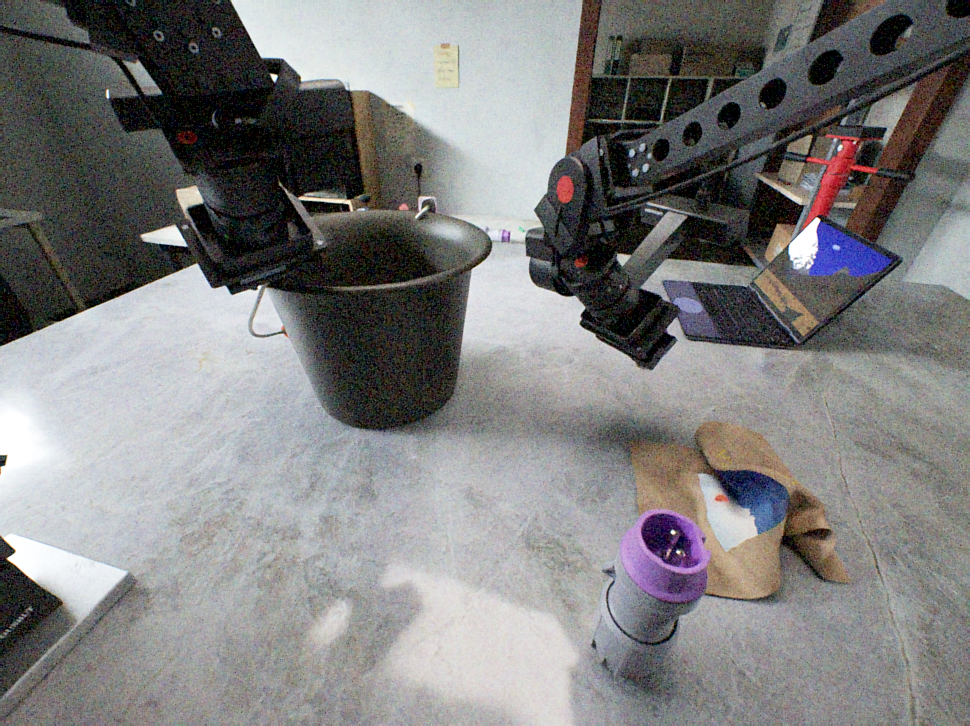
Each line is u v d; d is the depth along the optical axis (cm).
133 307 89.0
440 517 46.9
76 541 43.9
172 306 89.6
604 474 52.4
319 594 39.6
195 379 67.9
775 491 42.0
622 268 43.4
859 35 21.3
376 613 38.3
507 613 38.4
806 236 88.8
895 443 57.7
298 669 34.6
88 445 55.4
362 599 39.3
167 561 42.2
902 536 45.6
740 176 400.8
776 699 33.3
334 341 47.9
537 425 59.8
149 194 252.8
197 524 45.7
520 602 39.3
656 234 45.6
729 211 41.3
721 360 74.7
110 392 64.8
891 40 22.4
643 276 45.8
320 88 29.5
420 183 206.8
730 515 43.5
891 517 47.6
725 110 30.4
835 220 232.3
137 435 57.0
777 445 57.0
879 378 70.6
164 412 61.0
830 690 33.8
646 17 410.5
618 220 42.5
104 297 282.3
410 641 36.4
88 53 214.2
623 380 69.2
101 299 280.7
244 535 44.7
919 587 41.0
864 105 20.9
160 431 57.7
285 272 38.8
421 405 57.9
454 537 44.8
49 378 67.6
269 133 28.5
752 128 26.6
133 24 22.7
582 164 37.3
